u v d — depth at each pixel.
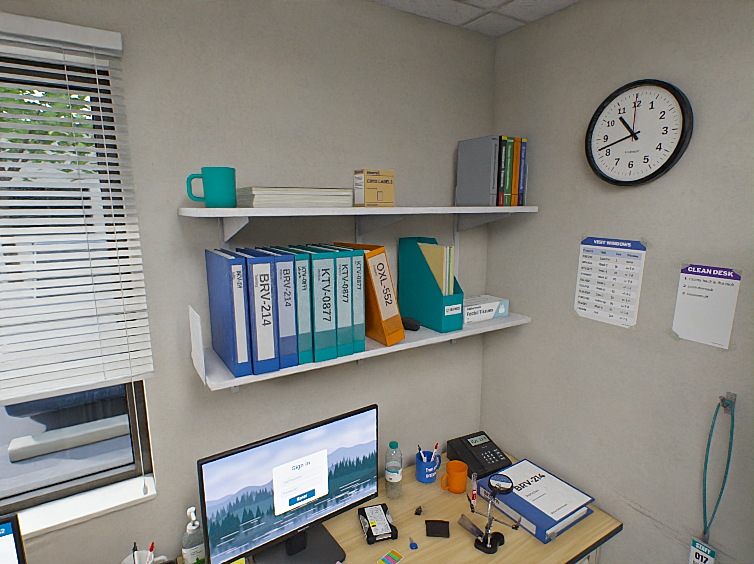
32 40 0.966
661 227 1.274
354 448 1.329
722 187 1.139
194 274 1.253
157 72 1.127
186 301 1.253
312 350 1.168
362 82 1.438
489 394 1.946
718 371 1.189
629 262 1.361
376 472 1.397
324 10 1.334
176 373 1.269
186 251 1.232
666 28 1.211
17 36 0.943
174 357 1.259
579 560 1.471
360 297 1.215
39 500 1.222
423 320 1.502
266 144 1.304
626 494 1.449
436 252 1.412
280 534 1.222
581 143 1.457
